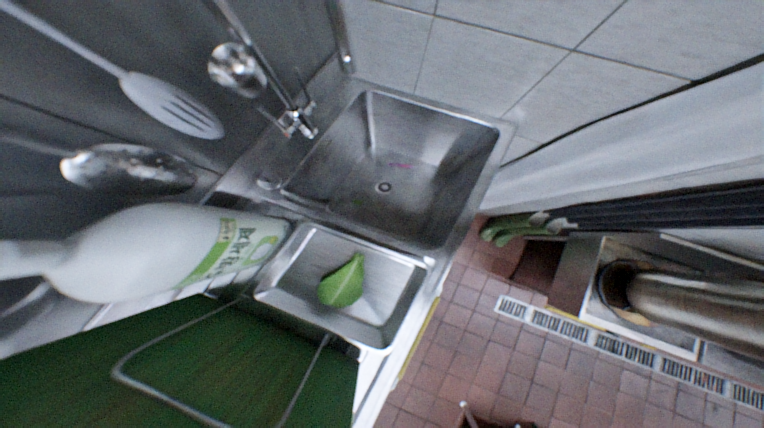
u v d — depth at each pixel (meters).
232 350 0.240
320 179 0.514
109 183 0.174
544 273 1.143
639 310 0.644
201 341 0.237
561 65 0.291
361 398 0.296
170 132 0.231
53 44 0.141
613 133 0.343
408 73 0.401
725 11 0.196
